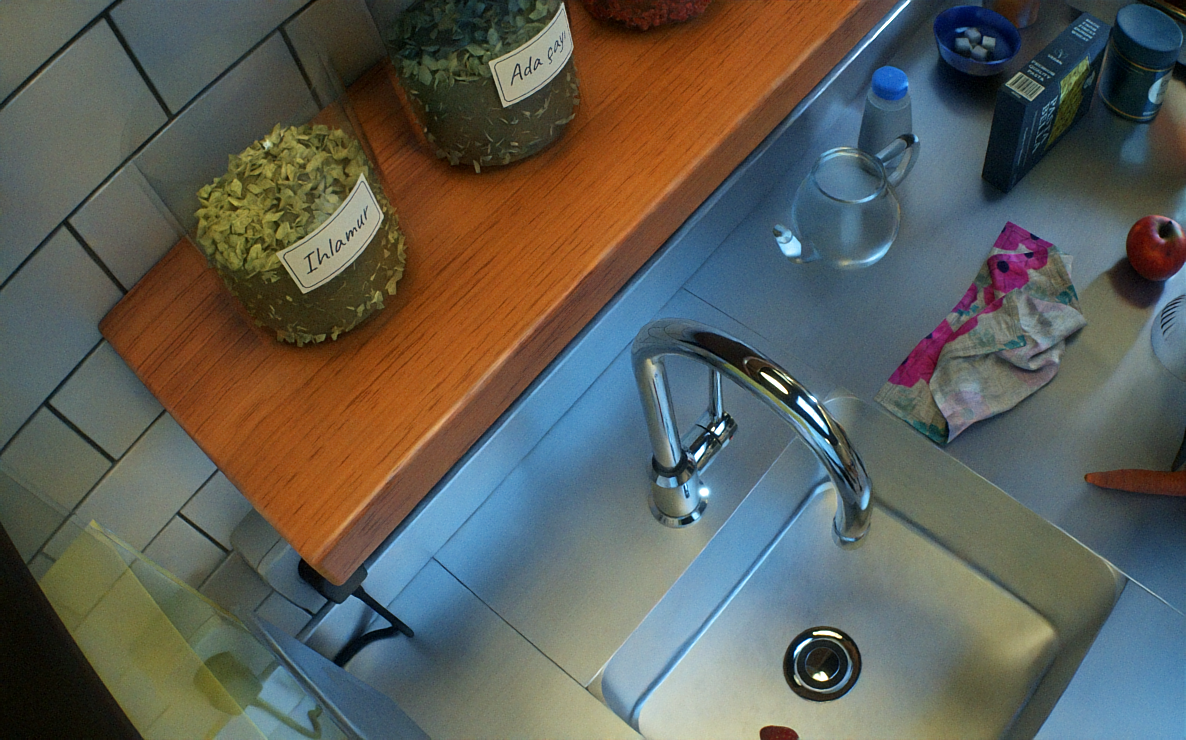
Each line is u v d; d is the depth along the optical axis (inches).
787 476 36.55
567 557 33.68
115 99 16.17
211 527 24.77
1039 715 29.52
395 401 16.19
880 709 36.12
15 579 9.56
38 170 15.59
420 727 31.43
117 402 20.06
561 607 32.81
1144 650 28.17
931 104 41.20
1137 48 35.64
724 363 21.68
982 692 35.60
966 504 34.67
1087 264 35.80
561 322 16.98
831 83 39.17
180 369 17.39
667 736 37.14
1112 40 37.24
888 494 39.02
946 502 35.75
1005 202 37.92
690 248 37.19
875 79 36.72
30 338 17.31
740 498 33.67
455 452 16.55
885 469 37.52
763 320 37.05
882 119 37.66
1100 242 36.20
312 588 26.82
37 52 14.28
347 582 26.32
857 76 40.88
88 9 14.64
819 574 39.37
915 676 36.50
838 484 21.94
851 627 38.01
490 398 16.51
